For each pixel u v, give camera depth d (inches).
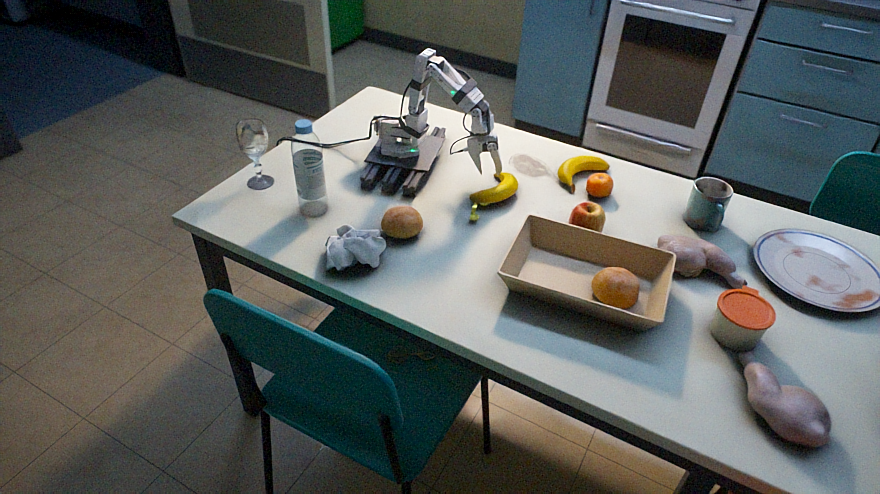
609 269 45.09
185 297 85.14
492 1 134.69
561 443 69.34
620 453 68.61
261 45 120.82
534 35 108.24
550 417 71.96
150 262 90.44
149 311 82.89
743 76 94.93
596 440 69.79
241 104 129.28
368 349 55.84
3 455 66.02
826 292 46.64
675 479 66.39
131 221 97.73
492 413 72.13
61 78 135.94
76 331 79.76
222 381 74.41
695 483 38.83
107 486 63.72
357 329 57.66
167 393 72.82
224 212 52.35
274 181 56.18
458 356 44.16
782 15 87.82
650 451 39.51
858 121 90.54
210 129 120.84
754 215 54.50
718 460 35.66
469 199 54.98
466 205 54.26
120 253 91.76
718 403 38.75
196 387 73.61
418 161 56.96
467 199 54.97
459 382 53.31
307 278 46.64
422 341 45.36
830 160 95.44
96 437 68.04
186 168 109.93
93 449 66.91
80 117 122.84
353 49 153.61
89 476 64.50
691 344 42.50
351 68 144.89
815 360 41.75
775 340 43.04
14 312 81.96
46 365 75.41
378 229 51.24
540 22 106.36
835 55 87.49
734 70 97.29
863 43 84.88
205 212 52.26
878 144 91.08
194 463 66.02
